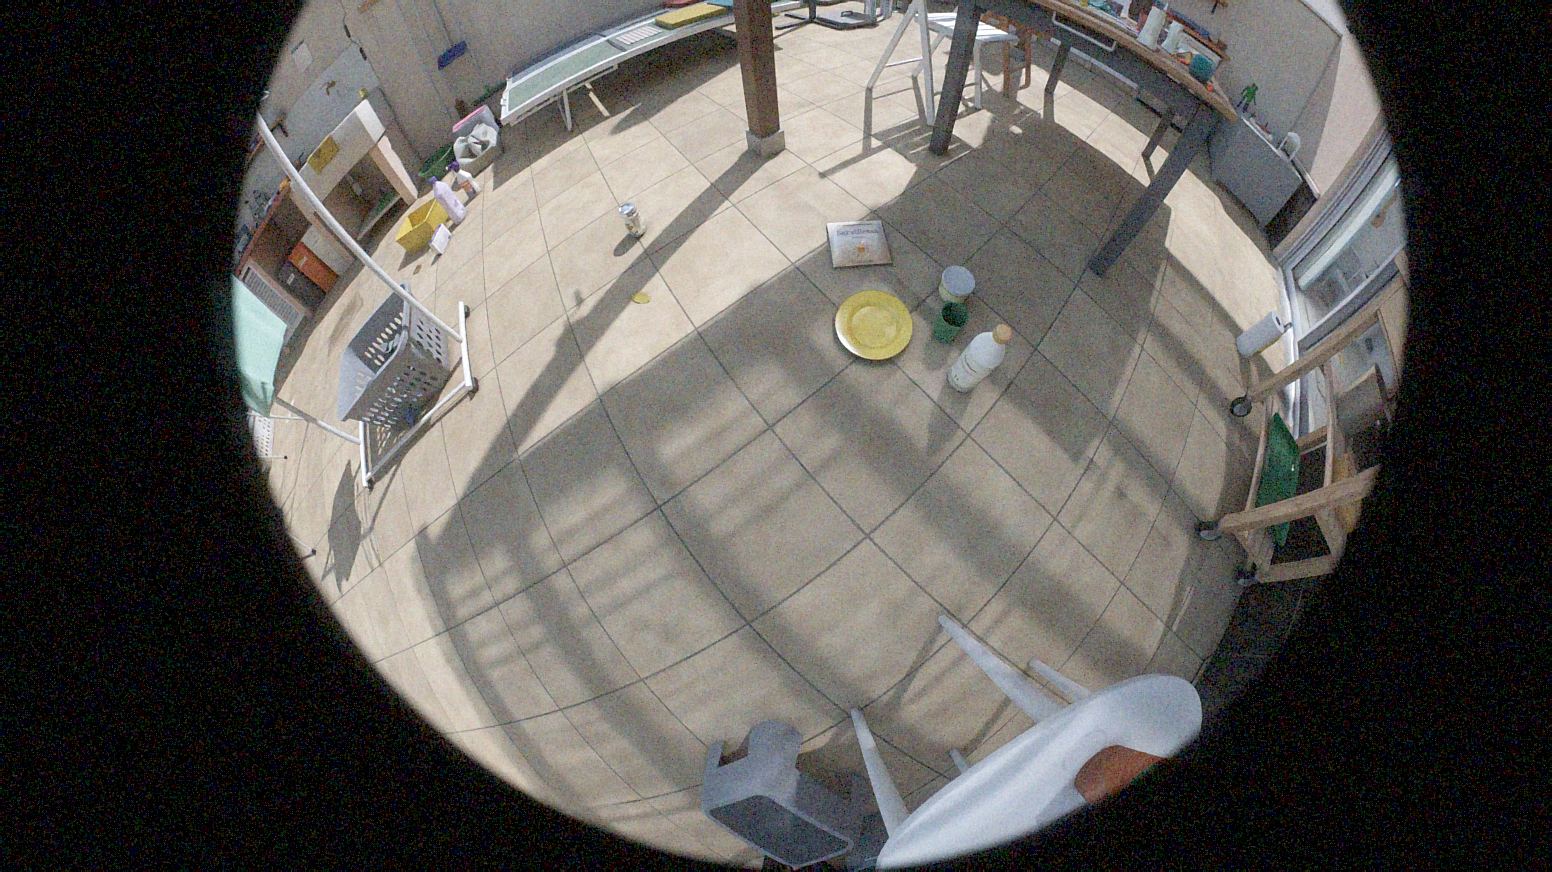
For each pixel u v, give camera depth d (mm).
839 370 863
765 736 316
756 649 483
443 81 1382
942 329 853
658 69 1975
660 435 758
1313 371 544
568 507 628
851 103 1590
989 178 1288
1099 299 972
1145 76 567
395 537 401
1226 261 1093
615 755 226
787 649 487
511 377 808
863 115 1523
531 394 786
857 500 688
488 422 718
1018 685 214
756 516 665
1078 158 1436
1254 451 569
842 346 899
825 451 752
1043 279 1016
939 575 579
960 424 779
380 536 370
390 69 947
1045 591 519
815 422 790
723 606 540
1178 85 501
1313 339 622
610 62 1458
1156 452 669
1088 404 780
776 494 695
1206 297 968
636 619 494
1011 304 965
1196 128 516
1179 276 1030
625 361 863
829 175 1269
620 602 513
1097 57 648
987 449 739
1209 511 516
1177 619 350
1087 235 1134
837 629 517
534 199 1260
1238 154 1255
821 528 652
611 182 1285
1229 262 1090
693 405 806
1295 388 636
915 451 747
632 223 1048
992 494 677
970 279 931
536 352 861
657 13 1985
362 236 1149
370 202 1285
